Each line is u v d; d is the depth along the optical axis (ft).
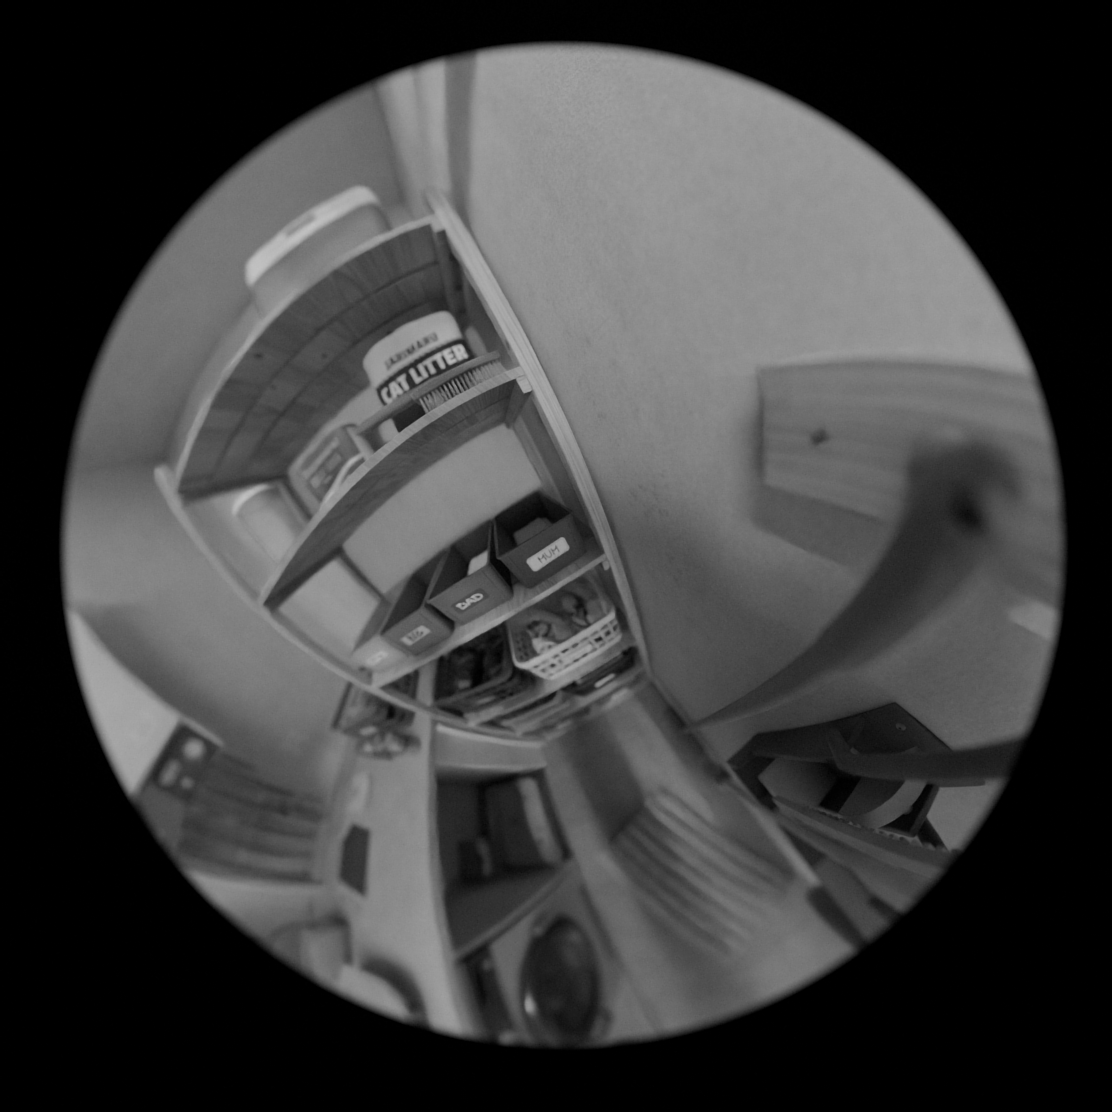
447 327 0.763
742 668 0.624
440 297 0.671
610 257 0.194
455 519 2.009
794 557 0.289
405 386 0.845
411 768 1.093
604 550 1.335
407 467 1.102
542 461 2.087
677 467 0.532
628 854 0.964
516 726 2.441
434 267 0.425
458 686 1.908
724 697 0.884
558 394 0.888
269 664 0.853
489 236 0.277
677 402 0.387
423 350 0.776
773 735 0.433
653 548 0.974
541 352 0.729
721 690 0.893
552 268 0.304
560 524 1.233
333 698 1.497
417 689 2.047
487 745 2.068
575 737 3.030
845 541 0.167
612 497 1.097
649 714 2.886
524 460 2.016
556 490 2.287
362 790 0.779
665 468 0.584
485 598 1.281
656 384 0.401
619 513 1.132
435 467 1.710
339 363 0.621
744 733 0.750
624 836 1.221
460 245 0.292
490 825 1.554
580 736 3.018
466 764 1.539
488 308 0.537
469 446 1.753
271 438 0.548
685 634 1.093
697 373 0.289
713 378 0.267
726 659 0.733
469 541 2.052
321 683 1.455
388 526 1.733
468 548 2.078
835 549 0.190
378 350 0.651
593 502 1.149
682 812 1.251
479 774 1.970
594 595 2.329
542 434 1.550
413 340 0.718
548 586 1.328
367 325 0.531
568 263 0.263
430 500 1.823
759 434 0.255
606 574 2.427
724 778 1.042
